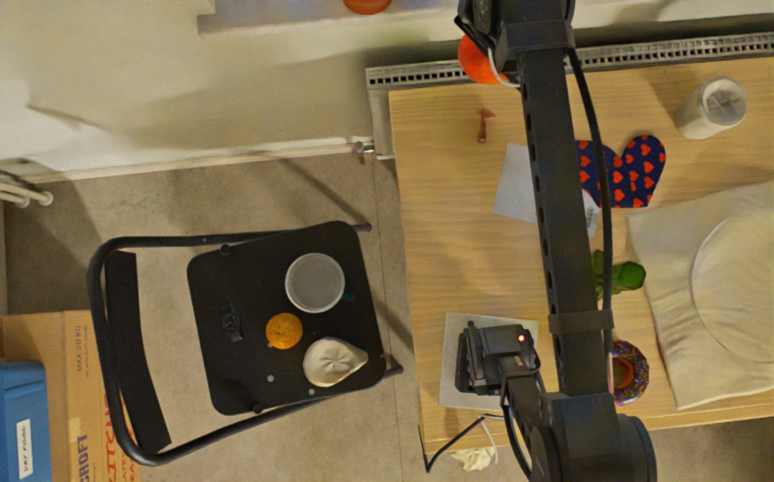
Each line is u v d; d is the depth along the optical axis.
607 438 0.472
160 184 1.829
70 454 1.387
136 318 1.159
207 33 0.939
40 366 1.380
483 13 0.551
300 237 1.355
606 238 0.499
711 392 1.045
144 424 1.072
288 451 1.757
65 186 1.829
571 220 0.509
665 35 1.199
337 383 1.326
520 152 1.085
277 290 1.345
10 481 1.207
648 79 1.097
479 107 1.093
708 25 1.167
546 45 0.516
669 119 1.090
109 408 0.997
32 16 0.889
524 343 0.863
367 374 1.328
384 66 1.225
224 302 1.343
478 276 1.066
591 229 1.072
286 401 1.323
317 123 1.563
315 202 1.822
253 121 1.494
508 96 1.095
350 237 1.355
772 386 1.029
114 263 1.089
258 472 1.752
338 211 1.819
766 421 1.759
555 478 0.470
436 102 1.094
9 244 1.814
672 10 1.086
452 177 1.082
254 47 1.076
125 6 0.890
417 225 1.075
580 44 1.206
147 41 1.010
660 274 1.052
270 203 1.822
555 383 1.049
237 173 1.831
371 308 1.341
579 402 0.484
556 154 0.516
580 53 1.142
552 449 0.478
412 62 1.218
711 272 1.044
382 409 1.767
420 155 1.086
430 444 1.066
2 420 1.174
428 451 1.065
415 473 1.750
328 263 1.320
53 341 1.404
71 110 1.290
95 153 1.628
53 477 1.377
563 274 0.504
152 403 1.132
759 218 1.050
